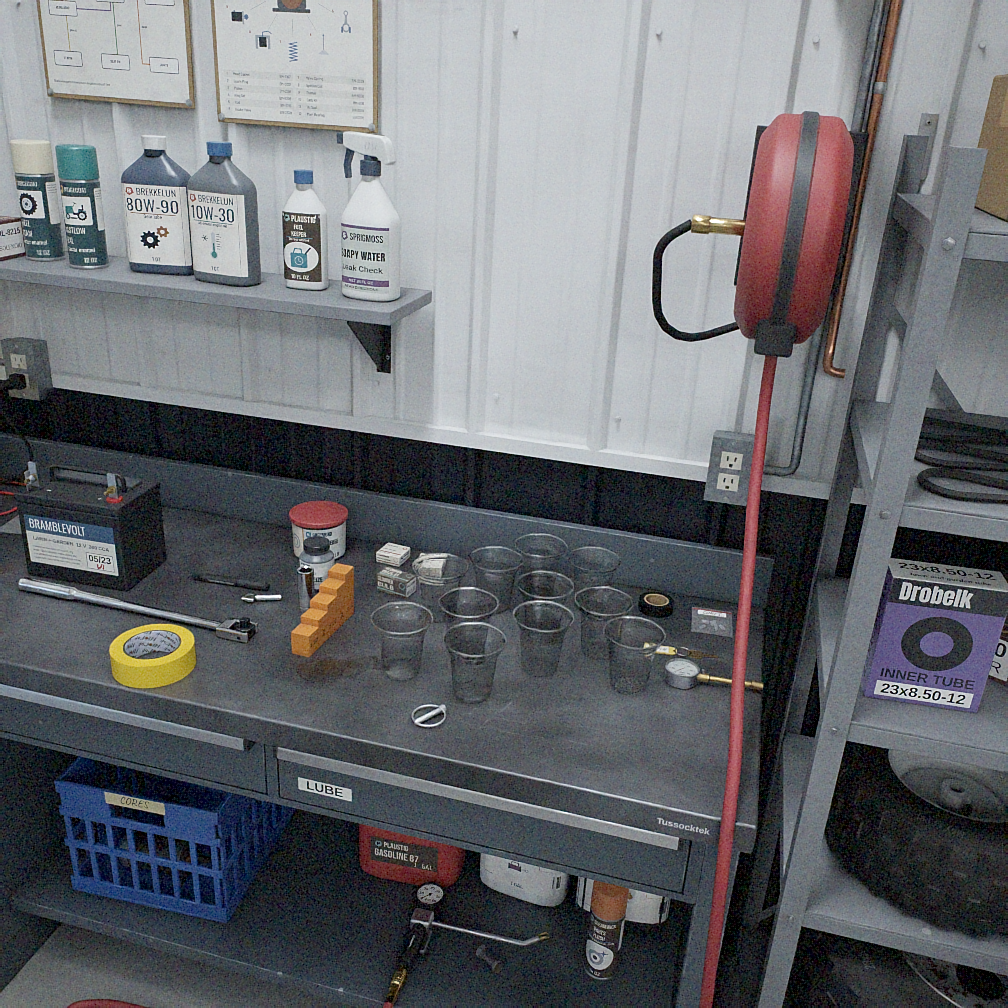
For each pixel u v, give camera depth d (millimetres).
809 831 1351
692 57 1444
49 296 1901
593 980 1754
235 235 1565
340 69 1562
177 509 1960
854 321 1525
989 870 1327
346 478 1880
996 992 1682
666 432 1675
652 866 1302
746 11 1401
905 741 1263
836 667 1245
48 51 1682
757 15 1401
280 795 1436
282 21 1558
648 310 1603
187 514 1941
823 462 1623
